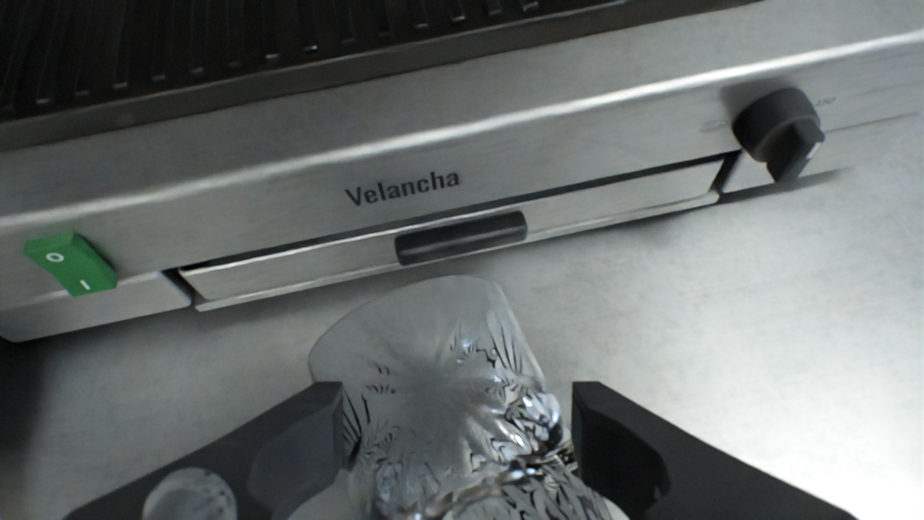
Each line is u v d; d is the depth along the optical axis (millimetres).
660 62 213
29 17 230
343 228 239
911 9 217
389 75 220
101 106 206
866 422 238
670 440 146
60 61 216
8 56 223
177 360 275
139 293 250
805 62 210
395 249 250
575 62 216
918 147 305
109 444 257
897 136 264
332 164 205
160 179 203
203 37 216
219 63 212
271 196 212
